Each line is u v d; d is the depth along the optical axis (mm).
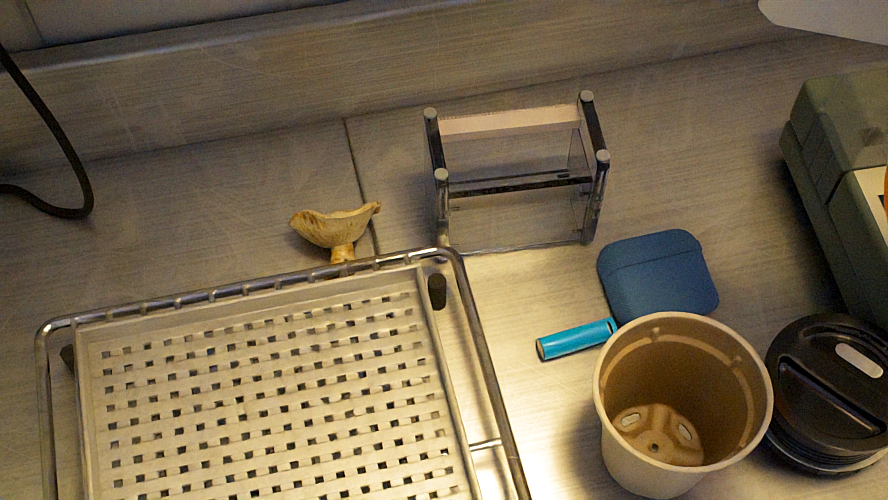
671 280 661
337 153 725
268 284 636
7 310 661
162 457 581
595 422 633
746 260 691
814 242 699
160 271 677
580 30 721
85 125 686
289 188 710
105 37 657
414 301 627
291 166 719
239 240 690
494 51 718
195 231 692
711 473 619
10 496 603
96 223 693
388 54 696
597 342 650
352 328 617
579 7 702
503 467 618
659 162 728
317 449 580
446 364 591
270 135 732
